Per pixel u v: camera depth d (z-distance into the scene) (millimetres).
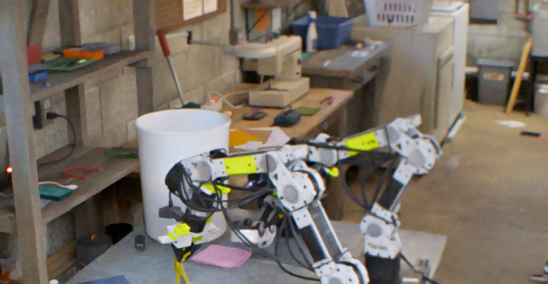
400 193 2170
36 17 2954
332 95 4261
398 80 5348
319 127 4081
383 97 5437
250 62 4668
